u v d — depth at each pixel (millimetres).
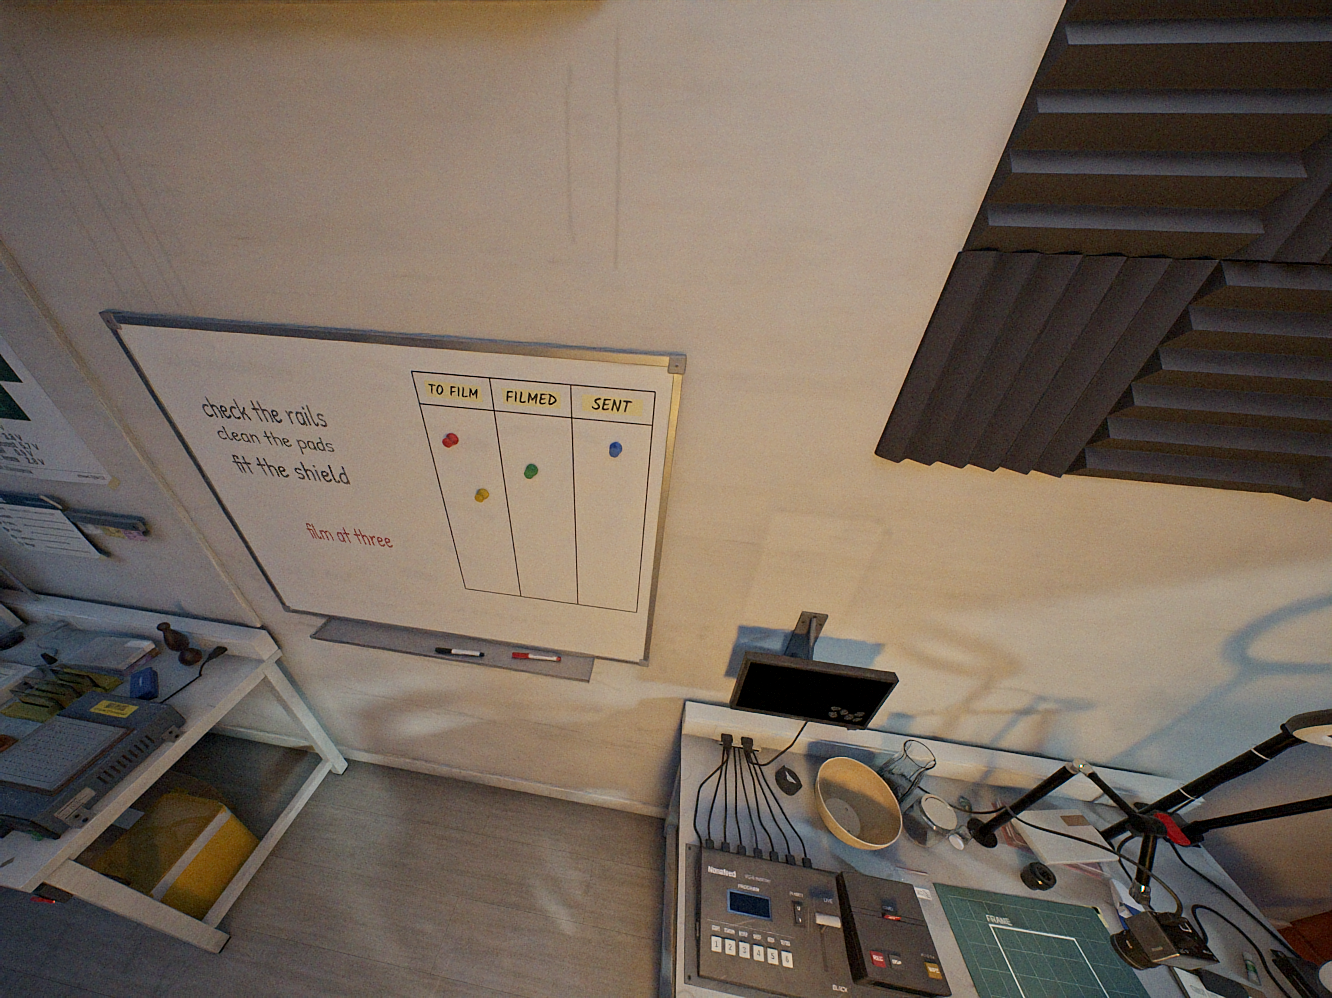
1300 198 438
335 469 857
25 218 679
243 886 1292
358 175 577
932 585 820
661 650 1055
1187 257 488
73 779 882
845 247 541
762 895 804
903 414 626
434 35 487
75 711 1010
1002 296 524
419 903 1356
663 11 450
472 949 1271
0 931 1258
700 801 996
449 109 523
